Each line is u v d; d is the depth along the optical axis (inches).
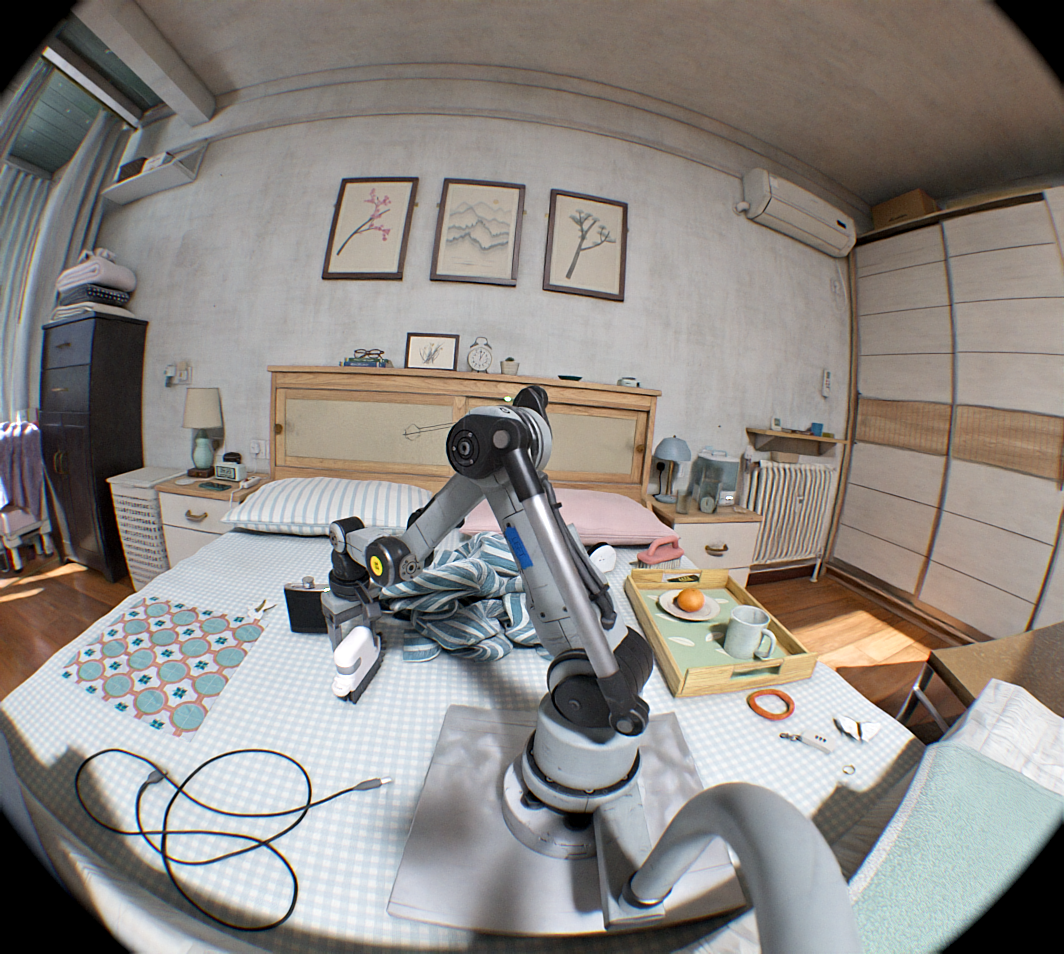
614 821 8.80
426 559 16.66
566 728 10.34
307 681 18.52
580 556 11.17
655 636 25.68
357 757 13.93
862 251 70.97
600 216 65.17
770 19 28.59
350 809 10.84
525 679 22.21
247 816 8.31
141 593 20.53
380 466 58.41
